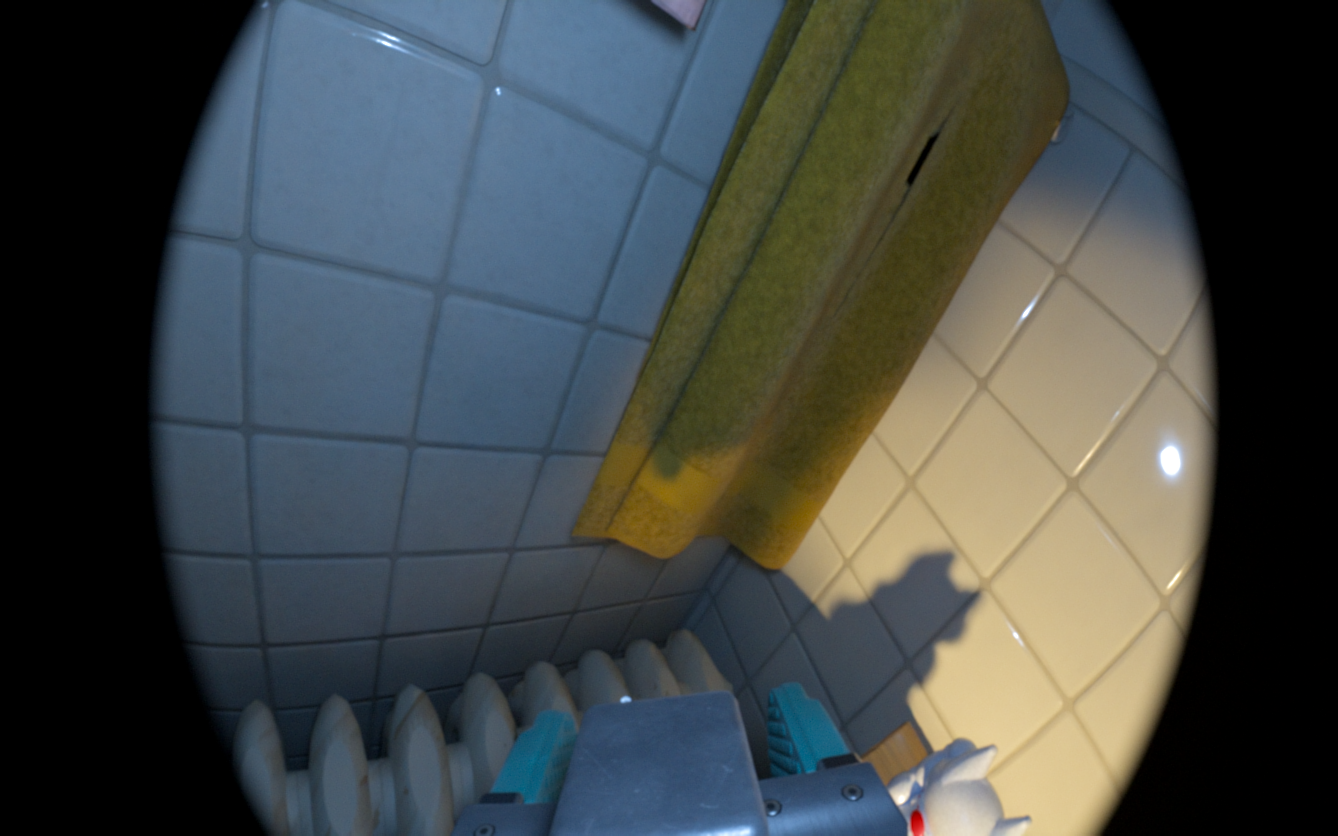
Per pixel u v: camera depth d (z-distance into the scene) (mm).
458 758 372
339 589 377
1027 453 399
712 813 62
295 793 289
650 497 339
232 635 345
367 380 293
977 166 297
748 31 282
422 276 275
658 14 254
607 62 257
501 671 573
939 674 443
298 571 346
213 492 275
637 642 552
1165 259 316
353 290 259
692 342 288
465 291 293
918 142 280
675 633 596
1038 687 373
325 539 343
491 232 280
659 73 273
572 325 344
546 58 242
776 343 290
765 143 234
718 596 695
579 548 502
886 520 503
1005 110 282
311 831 284
